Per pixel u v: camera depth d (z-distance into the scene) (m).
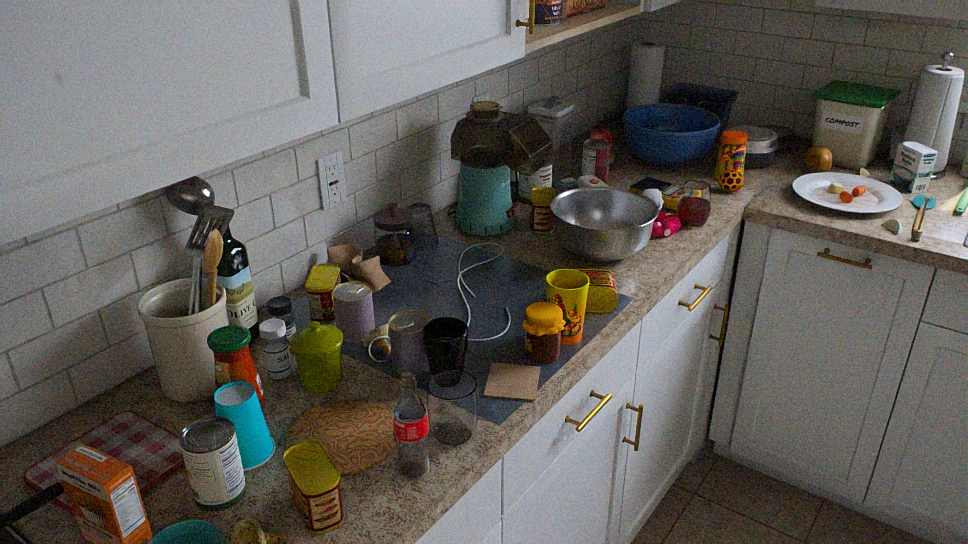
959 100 2.207
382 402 1.330
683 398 2.134
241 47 1.022
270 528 1.086
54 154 0.862
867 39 2.281
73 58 0.850
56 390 1.282
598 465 1.712
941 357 1.911
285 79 1.096
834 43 2.337
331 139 1.632
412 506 1.120
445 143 1.958
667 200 2.011
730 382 2.312
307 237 1.655
